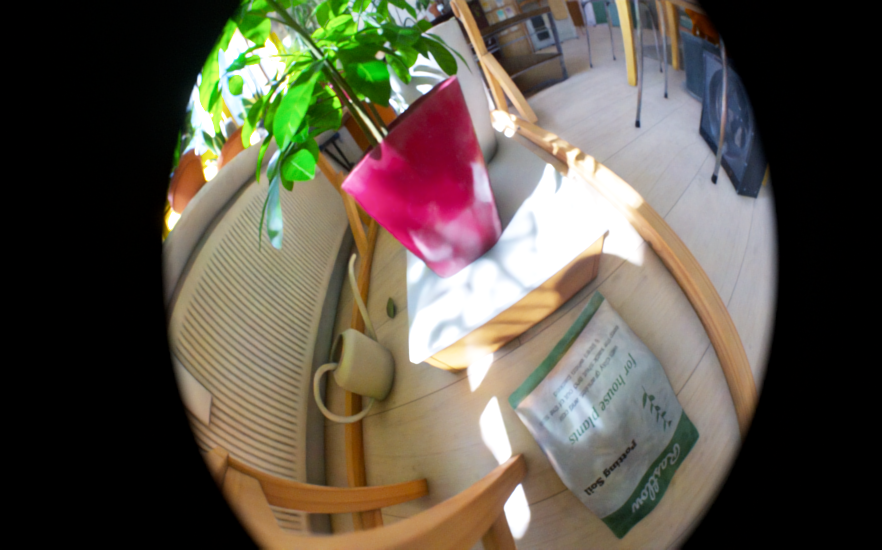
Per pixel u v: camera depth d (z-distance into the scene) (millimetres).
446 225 248
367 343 417
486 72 756
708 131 178
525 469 215
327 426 474
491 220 275
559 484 185
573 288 311
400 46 112
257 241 397
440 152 184
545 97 848
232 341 204
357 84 112
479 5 1273
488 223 275
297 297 539
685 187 250
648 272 259
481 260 307
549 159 564
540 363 291
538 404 242
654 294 236
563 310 332
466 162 205
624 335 216
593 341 239
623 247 313
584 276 299
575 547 103
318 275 693
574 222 251
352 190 178
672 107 353
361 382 361
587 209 248
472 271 305
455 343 293
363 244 824
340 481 330
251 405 196
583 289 328
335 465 369
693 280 162
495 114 893
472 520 82
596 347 229
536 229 281
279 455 207
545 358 291
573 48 1372
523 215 308
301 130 160
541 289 273
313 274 664
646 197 320
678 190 263
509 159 415
